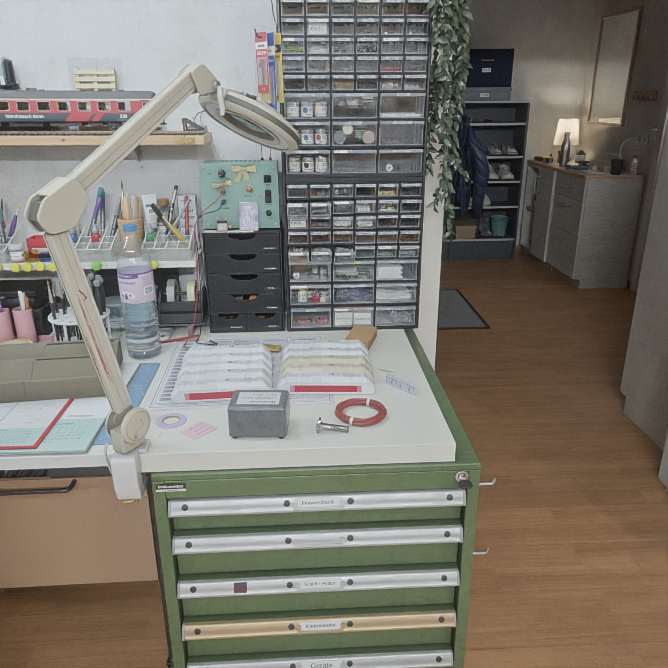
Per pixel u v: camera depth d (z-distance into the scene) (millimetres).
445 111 1687
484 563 1925
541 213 5135
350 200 1595
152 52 1612
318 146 1556
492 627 1695
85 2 1565
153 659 1605
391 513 1226
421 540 1220
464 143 5020
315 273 1747
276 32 1463
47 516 1371
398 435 1193
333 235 1633
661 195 2501
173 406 1307
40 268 1598
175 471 1154
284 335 1698
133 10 1576
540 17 5113
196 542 1197
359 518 1226
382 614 1296
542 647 1635
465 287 4704
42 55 1601
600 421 2760
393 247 1698
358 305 1773
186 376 1361
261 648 1329
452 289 4643
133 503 1373
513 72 5248
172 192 1737
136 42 1602
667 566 1914
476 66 4947
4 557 1402
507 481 2332
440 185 1604
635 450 2534
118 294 1814
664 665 1586
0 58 1532
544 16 5112
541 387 3083
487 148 5380
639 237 4479
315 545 1204
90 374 1385
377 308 1705
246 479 1157
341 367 1396
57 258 934
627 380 2793
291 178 1579
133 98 1498
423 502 1189
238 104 1170
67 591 1827
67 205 921
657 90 4243
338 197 1603
